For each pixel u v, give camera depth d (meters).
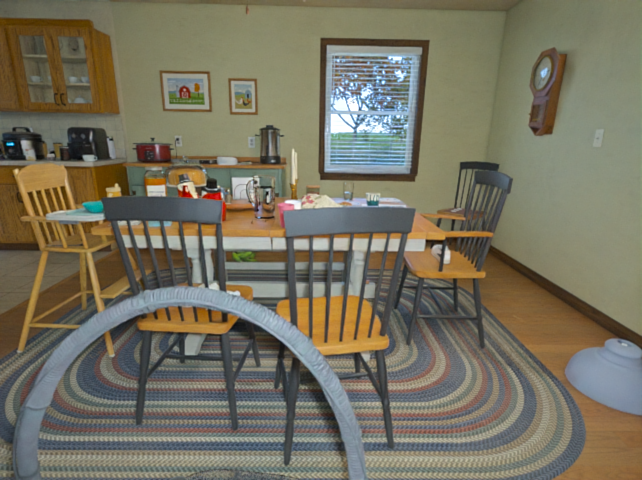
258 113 3.873
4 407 1.575
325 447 1.398
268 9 3.608
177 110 3.838
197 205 1.198
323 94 3.817
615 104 2.302
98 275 3.090
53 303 2.563
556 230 2.847
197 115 3.871
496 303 2.689
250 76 3.773
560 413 1.596
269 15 3.623
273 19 3.633
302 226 1.066
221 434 1.451
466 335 2.226
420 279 2.038
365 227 1.089
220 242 1.263
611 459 1.375
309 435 1.454
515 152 3.445
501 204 1.885
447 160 4.032
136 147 3.639
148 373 1.523
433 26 3.667
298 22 3.643
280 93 3.822
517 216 3.396
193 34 3.661
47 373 0.558
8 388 1.691
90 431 1.457
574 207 2.653
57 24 3.346
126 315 0.568
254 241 1.702
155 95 3.812
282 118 3.890
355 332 1.287
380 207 1.086
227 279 2.960
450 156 4.020
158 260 3.490
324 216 1.059
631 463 1.359
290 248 1.099
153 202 1.190
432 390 1.730
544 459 1.362
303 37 3.680
